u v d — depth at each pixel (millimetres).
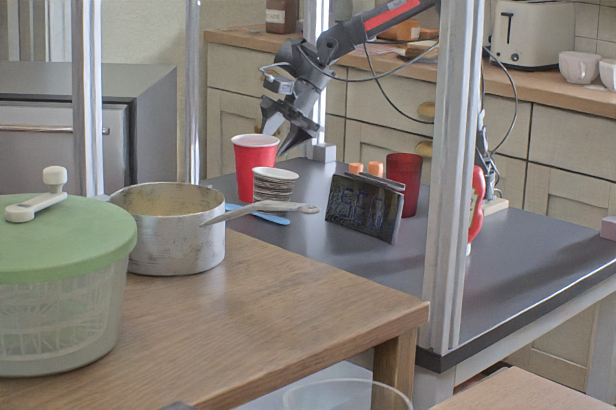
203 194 1426
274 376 1072
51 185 1111
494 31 2817
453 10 1219
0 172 2312
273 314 1208
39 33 3028
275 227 1822
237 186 2066
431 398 1369
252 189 1947
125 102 2314
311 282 1312
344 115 3046
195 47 1947
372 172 2116
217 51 3397
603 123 2439
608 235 1811
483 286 1573
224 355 1095
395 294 1281
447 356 1341
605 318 1829
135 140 2378
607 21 2959
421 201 2006
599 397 1868
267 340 1136
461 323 1433
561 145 2537
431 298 1324
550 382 1222
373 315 1214
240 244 1444
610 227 1805
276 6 3299
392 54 2975
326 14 2220
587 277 1632
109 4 3152
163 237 1291
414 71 2802
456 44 1218
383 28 1905
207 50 3502
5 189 2323
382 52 2963
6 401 967
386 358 1267
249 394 1048
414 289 1554
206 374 1049
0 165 2307
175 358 1082
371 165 2114
